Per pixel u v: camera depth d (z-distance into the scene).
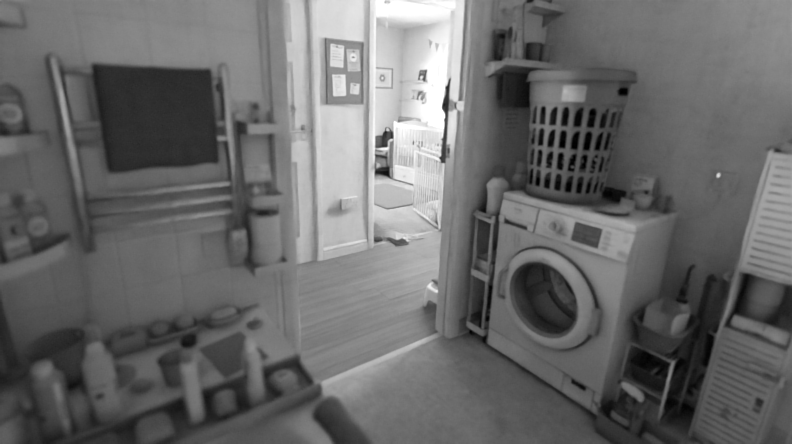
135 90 1.042
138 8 1.073
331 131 2.969
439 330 2.224
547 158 1.714
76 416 0.952
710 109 1.554
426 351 2.075
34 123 1.007
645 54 1.708
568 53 1.982
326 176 3.035
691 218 1.644
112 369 0.926
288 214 1.453
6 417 0.825
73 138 1.002
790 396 1.481
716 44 1.511
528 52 1.931
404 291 2.703
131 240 1.195
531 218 1.765
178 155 1.121
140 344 1.192
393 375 1.891
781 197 1.263
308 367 1.932
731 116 1.505
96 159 1.099
